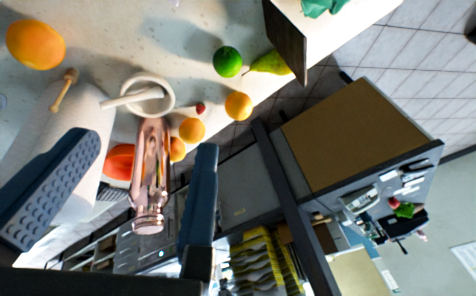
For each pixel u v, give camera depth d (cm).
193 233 7.1
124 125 49.0
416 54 163.9
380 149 117.4
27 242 7.5
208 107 49.7
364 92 136.7
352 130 131.3
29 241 7.6
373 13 39.3
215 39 37.5
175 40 36.3
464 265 287.6
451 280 290.0
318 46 42.6
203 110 47.1
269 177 155.6
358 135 127.8
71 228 90.1
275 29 31.9
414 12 135.9
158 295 5.1
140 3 31.2
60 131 30.6
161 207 36.5
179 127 49.0
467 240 295.9
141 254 208.5
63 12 30.3
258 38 38.9
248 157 176.4
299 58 26.0
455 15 143.4
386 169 112.6
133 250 222.2
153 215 33.9
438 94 210.0
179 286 5.3
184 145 53.8
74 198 28.5
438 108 230.0
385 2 38.1
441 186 335.0
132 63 38.0
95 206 76.3
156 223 33.6
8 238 6.8
